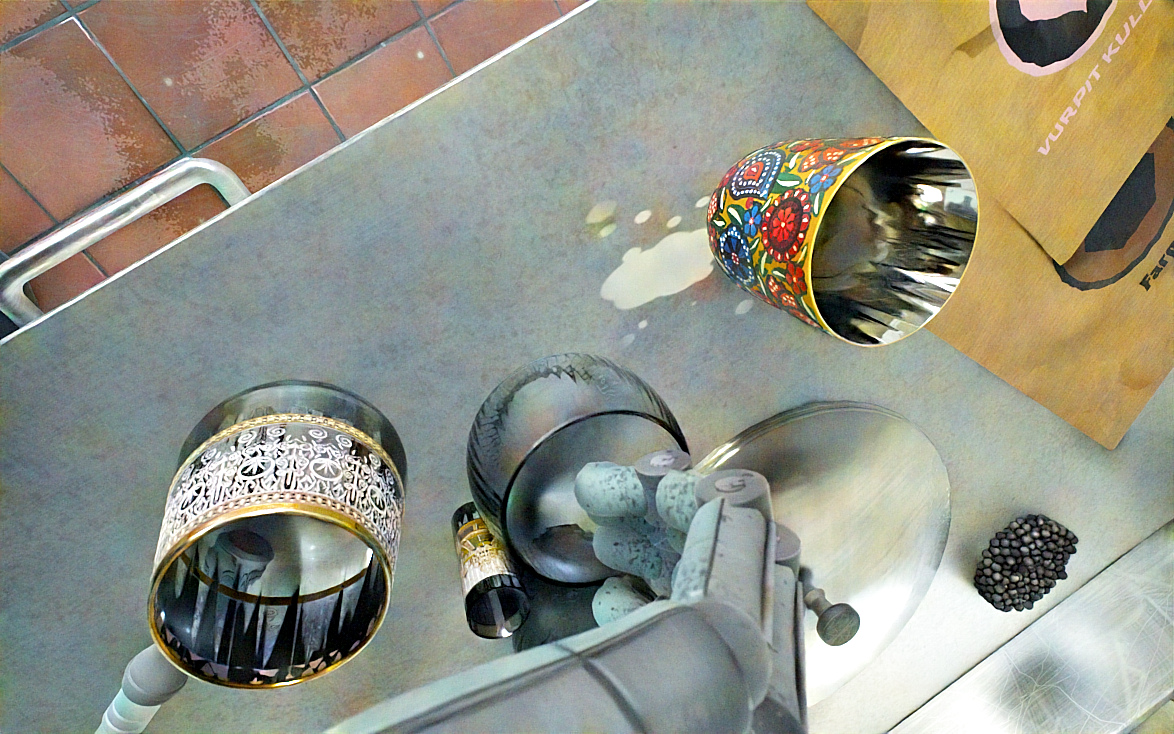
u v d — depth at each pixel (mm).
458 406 290
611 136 269
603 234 283
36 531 250
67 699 279
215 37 848
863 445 368
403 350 272
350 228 248
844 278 285
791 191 225
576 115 261
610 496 158
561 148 264
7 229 848
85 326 230
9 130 812
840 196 291
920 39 300
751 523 126
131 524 261
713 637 91
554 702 81
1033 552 456
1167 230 410
